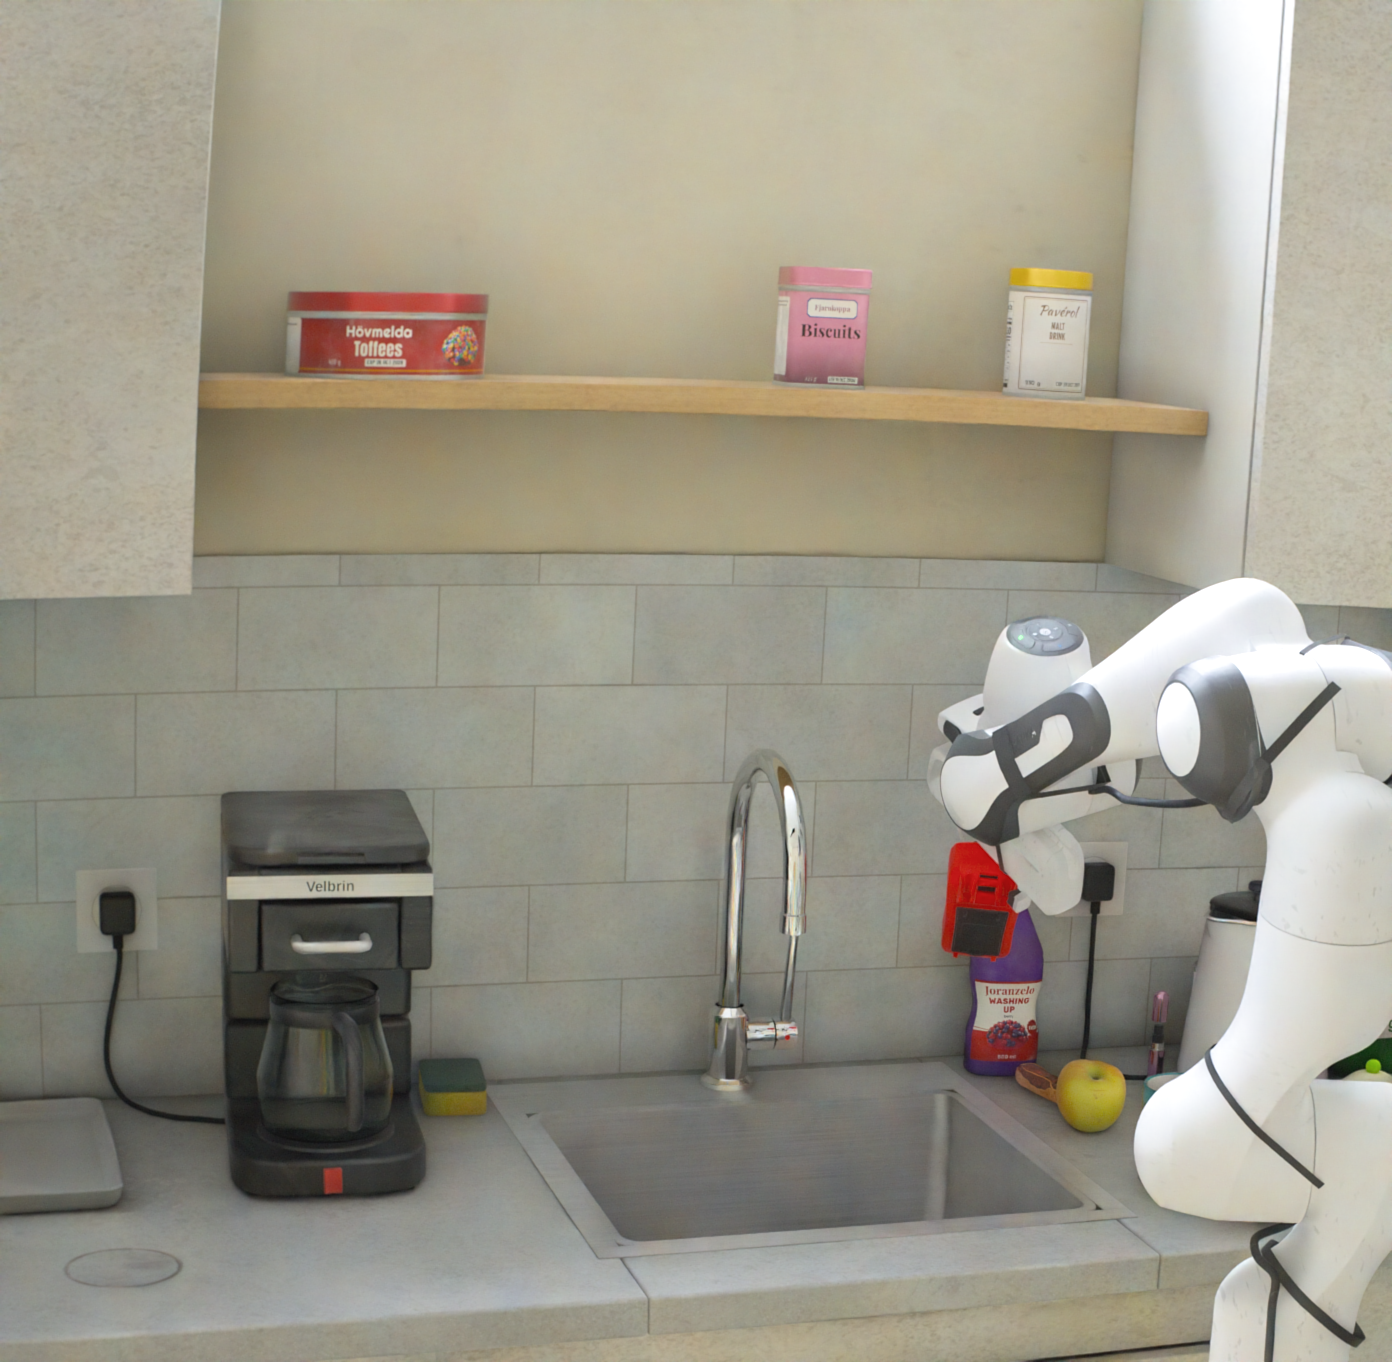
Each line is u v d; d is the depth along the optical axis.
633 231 2.423
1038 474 2.661
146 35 1.892
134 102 1.904
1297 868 1.851
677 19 2.378
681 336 2.472
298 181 2.280
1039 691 2.266
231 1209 2.177
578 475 2.471
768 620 2.580
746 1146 2.588
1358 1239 1.952
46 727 2.318
